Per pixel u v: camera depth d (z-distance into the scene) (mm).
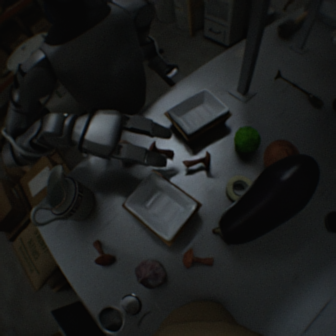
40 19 1160
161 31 1965
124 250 392
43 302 1243
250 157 414
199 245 376
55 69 317
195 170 422
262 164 406
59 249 411
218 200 397
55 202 382
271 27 547
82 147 310
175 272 367
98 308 363
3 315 1241
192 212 348
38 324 1194
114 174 446
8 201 984
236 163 414
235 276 349
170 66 568
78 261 397
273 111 441
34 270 931
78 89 374
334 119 413
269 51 508
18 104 324
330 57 478
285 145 334
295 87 442
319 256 333
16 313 1237
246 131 374
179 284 359
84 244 407
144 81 494
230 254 363
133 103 519
